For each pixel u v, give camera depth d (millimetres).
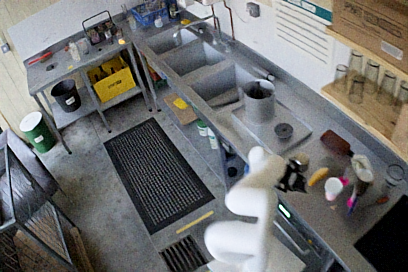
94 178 2981
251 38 2193
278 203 1603
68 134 3506
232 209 891
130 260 2334
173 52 2590
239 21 2213
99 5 3046
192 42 2656
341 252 1244
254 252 788
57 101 3055
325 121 1794
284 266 1269
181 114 3089
